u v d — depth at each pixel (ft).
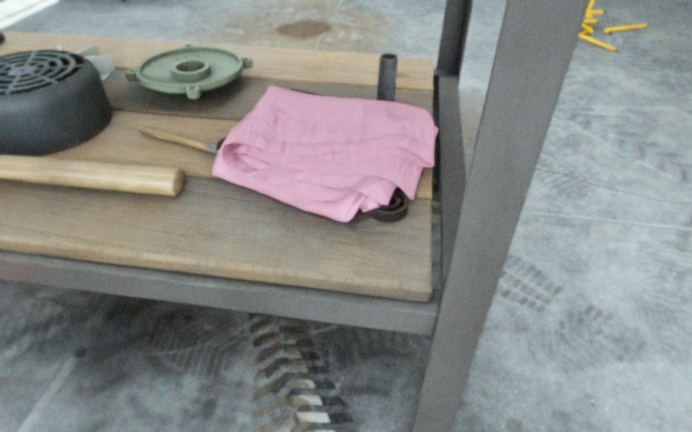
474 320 1.254
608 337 2.164
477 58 4.759
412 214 1.505
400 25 5.536
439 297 1.329
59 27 5.425
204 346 2.113
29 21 5.585
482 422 1.851
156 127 1.929
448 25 2.440
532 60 0.806
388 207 1.469
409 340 2.145
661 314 2.268
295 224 1.464
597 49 4.966
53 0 6.257
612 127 3.678
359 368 2.032
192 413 1.871
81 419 1.849
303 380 1.986
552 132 3.613
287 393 1.940
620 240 2.687
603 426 1.842
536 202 2.939
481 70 4.525
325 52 2.578
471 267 1.133
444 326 1.288
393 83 1.982
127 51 2.575
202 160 1.741
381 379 1.992
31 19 5.643
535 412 1.885
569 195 2.997
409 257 1.355
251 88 2.220
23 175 1.531
